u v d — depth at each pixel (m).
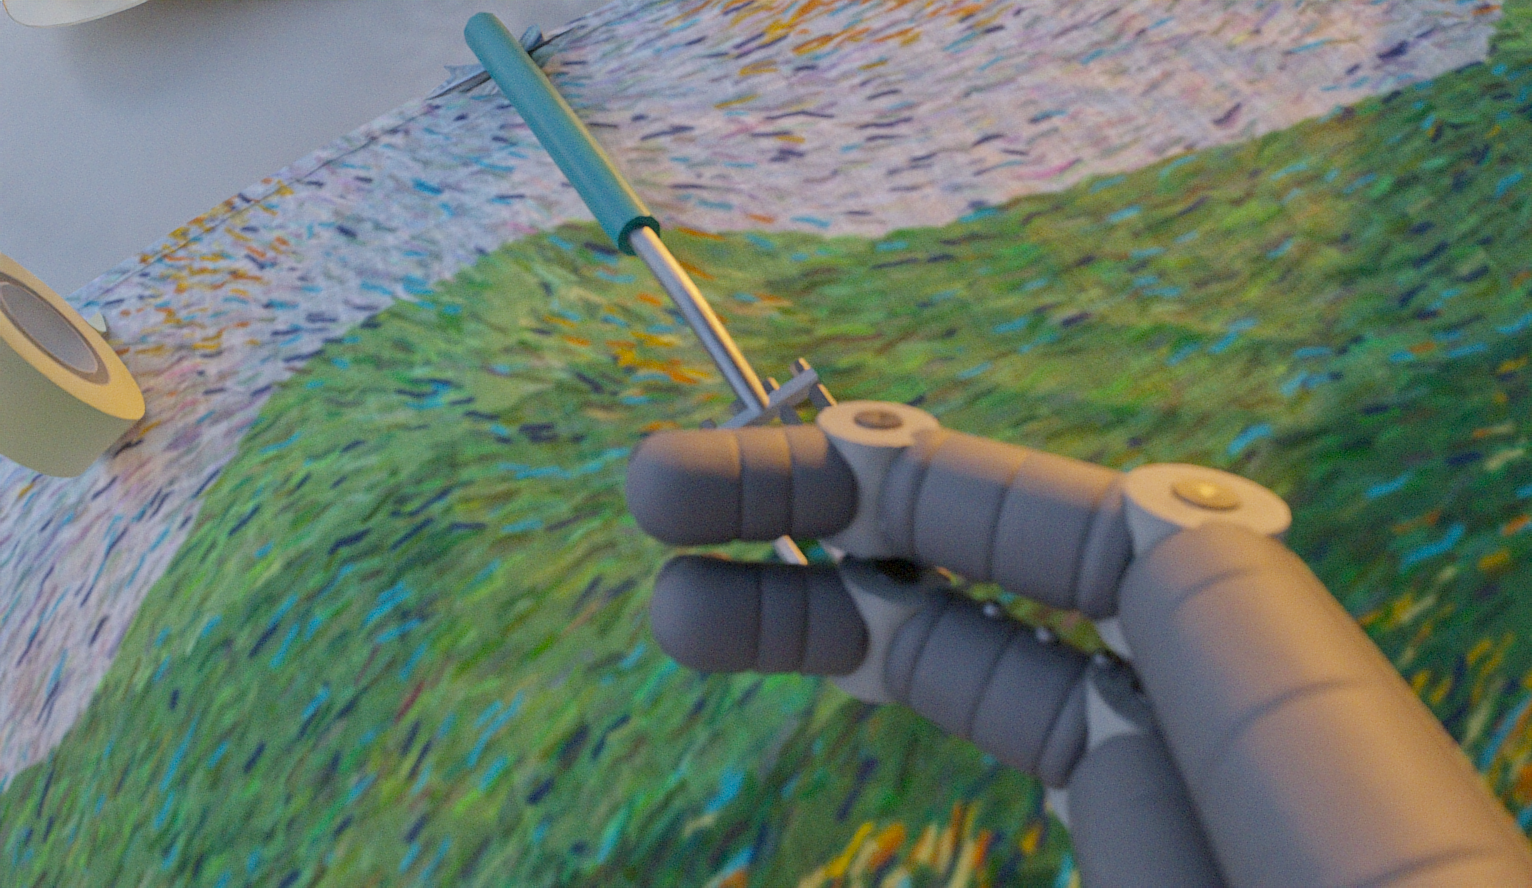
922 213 0.169
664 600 0.097
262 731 0.151
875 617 0.097
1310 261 0.148
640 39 0.209
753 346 0.164
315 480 0.172
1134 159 0.165
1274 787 0.050
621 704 0.140
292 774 0.146
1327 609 0.063
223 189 0.222
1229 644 0.061
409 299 0.187
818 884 0.123
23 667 0.168
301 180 0.213
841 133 0.182
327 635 0.157
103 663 0.164
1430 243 0.145
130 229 0.225
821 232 0.172
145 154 0.240
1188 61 0.173
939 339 0.156
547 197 0.192
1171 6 0.181
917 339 0.157
